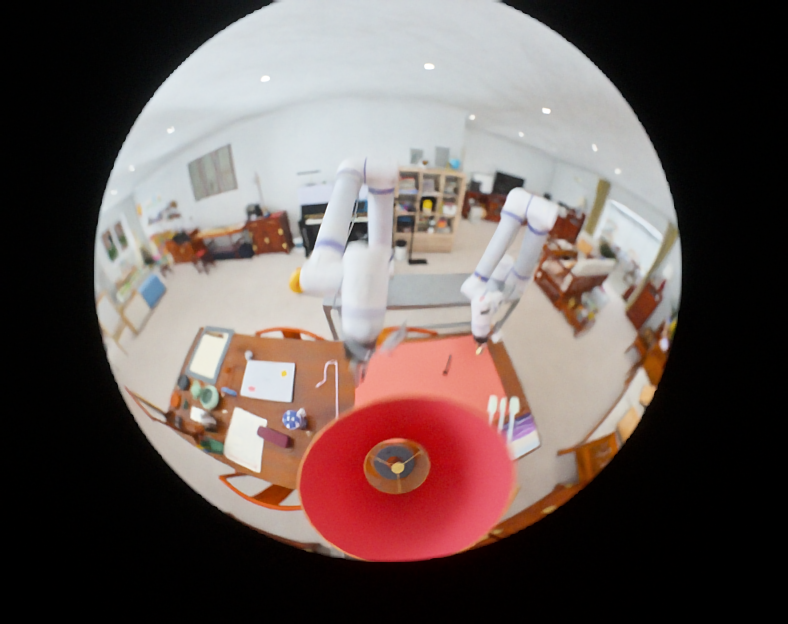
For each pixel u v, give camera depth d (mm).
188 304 1969
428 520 145
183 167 1904
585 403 954
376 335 389
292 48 467
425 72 1007
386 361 922
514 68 540
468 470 252
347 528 102
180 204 2361
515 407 642
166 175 1801
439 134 2429
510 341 1860
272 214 2839
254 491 464
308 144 2369
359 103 2033
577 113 648
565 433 793
